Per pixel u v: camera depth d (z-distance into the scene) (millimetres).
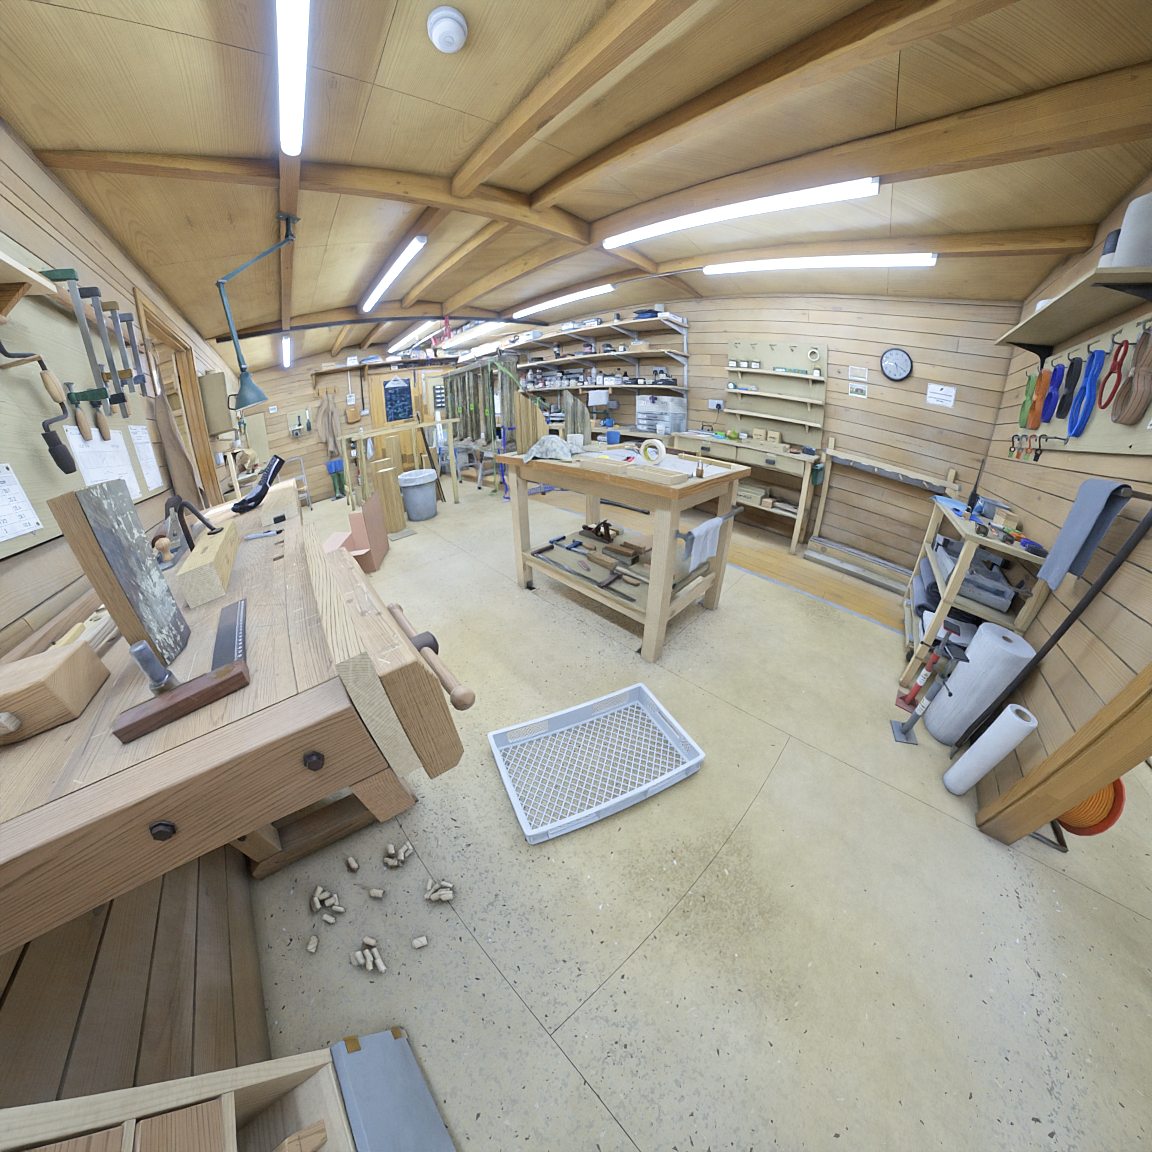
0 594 215
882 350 1660
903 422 1747
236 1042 221
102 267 470
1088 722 339
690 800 928
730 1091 247
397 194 899
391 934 533
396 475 2993
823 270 1485
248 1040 238
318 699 244
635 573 1750
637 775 1034
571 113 675
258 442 3648
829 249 1199
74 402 393
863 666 1341
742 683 1379
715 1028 348
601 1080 289
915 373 1542
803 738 1064
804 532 2682
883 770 839
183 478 1039
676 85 535
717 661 1523
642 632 1756
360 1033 323
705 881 676
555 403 4521
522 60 451
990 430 1266
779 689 1315
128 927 208
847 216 933
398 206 1116
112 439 563
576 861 775
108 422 545
